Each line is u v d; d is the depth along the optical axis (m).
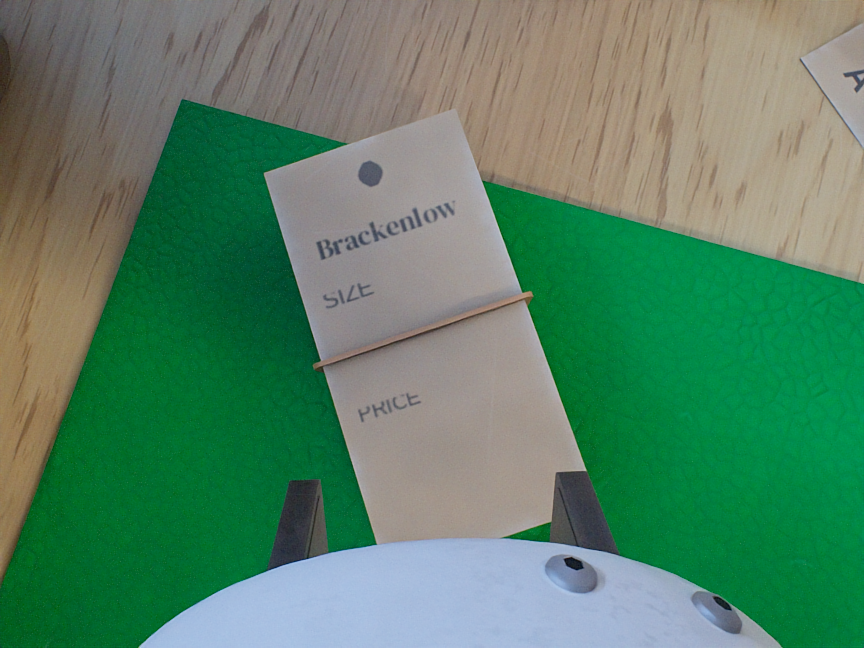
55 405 0.173
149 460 0.165
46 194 0.182
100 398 0.168
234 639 0.052
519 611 0.051
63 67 0.187
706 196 0.172
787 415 0.158
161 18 0.188
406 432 0.135
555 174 0.175
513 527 0.131
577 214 0.168
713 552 0.155
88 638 0.160
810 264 0.168
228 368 0.168
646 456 0.159
